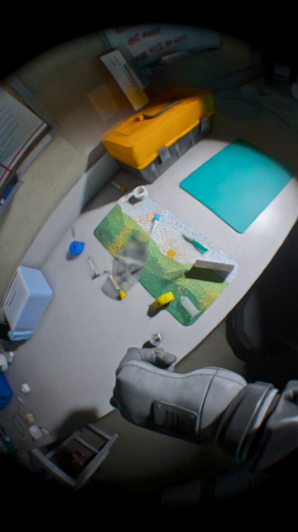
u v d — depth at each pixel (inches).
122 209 20.12
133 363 5.50
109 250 19.46
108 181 22.07
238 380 3.78
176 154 18.29
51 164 14.51
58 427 17.00
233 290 15.05
